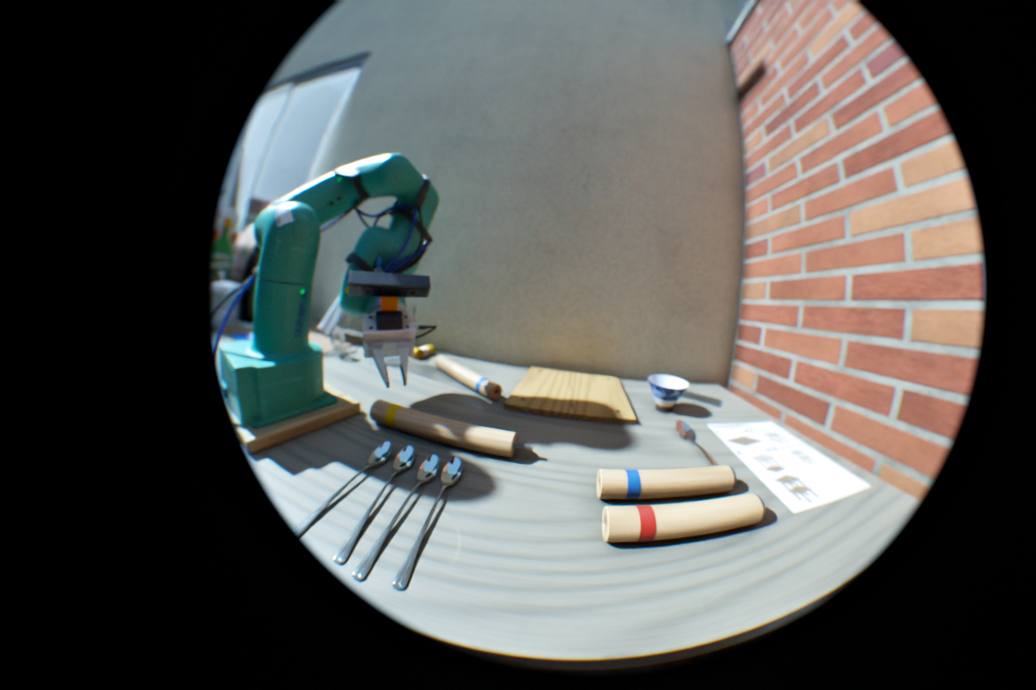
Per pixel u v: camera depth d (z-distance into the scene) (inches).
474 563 4.78
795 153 20.38
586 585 4.73
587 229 27.92
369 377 14.81
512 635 2.86
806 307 18.67
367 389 13.09
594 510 8.13
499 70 27.90
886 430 9.25
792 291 20.66
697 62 30.67
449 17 27.56
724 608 3.68
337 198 12.29
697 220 29.16
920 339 8.46
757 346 24.72
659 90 29.69
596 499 8.80
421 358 22.10
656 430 15.77
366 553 3.62
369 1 26.06
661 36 30.45
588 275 27.70
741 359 27.00
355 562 3.17
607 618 3.68
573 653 2.62
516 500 8.03
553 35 28.87
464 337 26.22
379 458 7.74
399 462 8.01
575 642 2.92
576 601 4.16
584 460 11.63
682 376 28.14
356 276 10.38
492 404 16.29
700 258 28.97
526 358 26.73
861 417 11.35
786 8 16.78
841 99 13.64
